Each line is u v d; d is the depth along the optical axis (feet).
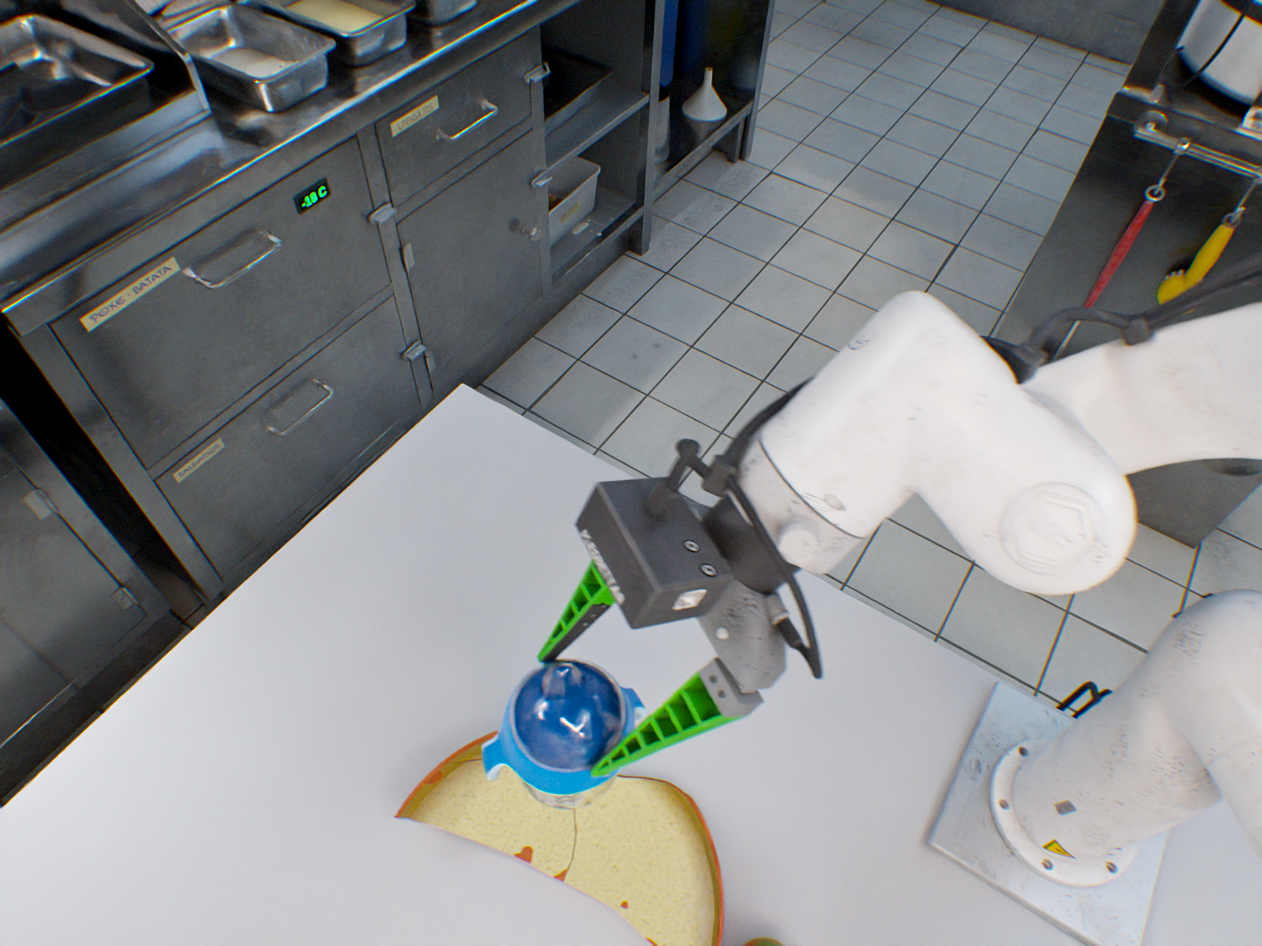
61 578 4.350
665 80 8.804
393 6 4.528
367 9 4.648
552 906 2.190
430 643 2.635
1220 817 2.382
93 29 4.130
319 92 4.258
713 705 1.493
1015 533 1.170
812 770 2.434
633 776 2.340
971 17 11.767
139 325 3.874
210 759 2.386
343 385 5.326
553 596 2.753
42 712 4.648
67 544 4.284
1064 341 5.692
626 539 1.244
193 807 2.303
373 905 2.174
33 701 4.558
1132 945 2.134
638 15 6.425
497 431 3.170
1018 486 1.165
